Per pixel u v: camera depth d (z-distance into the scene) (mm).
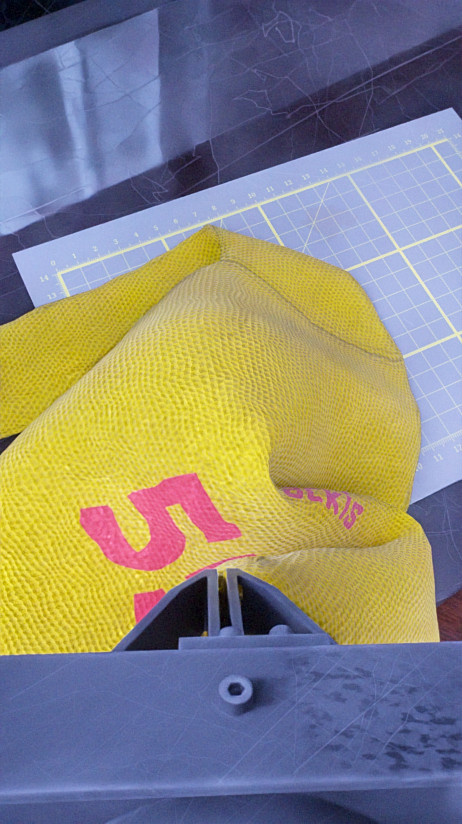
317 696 93
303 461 223
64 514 229
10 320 301
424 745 87
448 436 289
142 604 235
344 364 262
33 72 361
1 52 265
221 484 206
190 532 222
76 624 228
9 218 323
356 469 257
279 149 351
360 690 94
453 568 270
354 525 234
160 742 87
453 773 84
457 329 311
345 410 249
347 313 298
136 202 331
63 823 99
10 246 316
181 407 209
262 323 239
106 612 232
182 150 347
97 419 220
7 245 316
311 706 92
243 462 202
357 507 233
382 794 100
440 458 285
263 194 335
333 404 243
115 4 278
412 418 278
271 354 227
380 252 326
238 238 298
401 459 269
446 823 104
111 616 232
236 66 373
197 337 220
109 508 228
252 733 88
